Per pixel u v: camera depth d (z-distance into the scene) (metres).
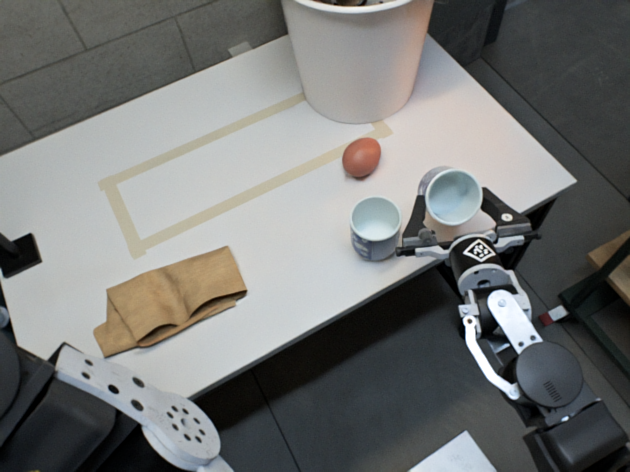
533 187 0.863
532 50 2.121
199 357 0.756
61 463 0.301
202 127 0.970
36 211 0.900
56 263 0.847
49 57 1.350
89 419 0.299
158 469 0.328
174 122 0.980
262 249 0.837
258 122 0.968
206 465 0.342
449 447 0.978
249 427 1.472
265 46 1.066
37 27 1.278
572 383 0.506
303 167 0.911
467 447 0.976
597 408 0.507
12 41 1.275
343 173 0.900
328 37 0.775
